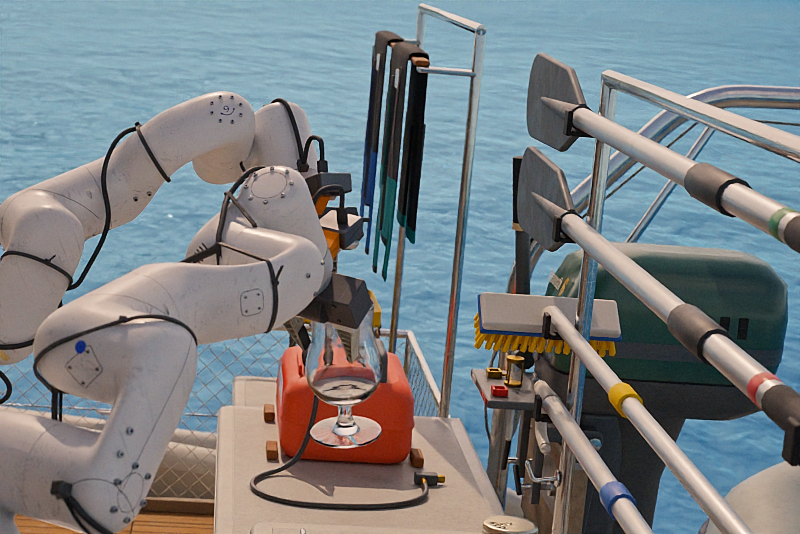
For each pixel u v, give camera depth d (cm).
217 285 150.6
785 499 449.6
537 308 251.4
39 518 134.7
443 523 301.8
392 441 330.1
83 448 132.1
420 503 311.6
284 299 155.3
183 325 138.9
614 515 200.1
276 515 298.2
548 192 256.1
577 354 226.4
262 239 159.9
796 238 142.6
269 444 332.7
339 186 177.4
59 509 131.8
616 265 207.0
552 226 251.3
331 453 329.6
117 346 135.8
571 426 230.6
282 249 158.4
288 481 317.6
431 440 352.7
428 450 345.4
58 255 183.2
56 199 188.9
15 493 133.6
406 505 309.0
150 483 136.4
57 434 134.2
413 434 355.9
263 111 200.1
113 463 131.4
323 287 173.9
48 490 131.8
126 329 136.5
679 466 175.6
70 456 131.9
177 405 137.6
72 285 187.9
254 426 351.5
